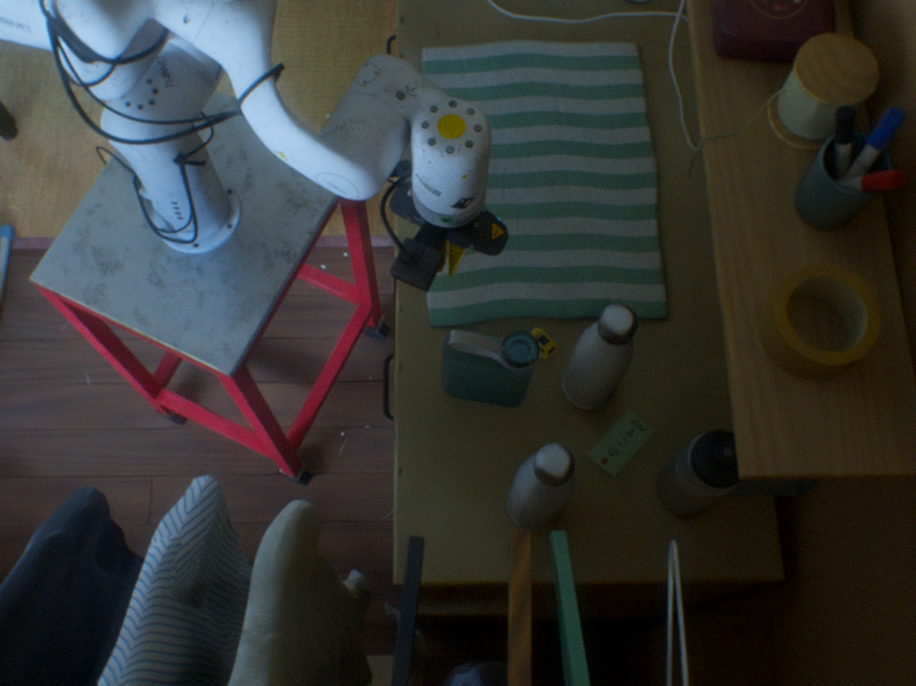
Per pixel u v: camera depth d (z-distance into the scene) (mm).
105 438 2151
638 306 1402
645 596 1543
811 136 1062
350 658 1215
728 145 1080
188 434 2157
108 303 1420
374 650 2015
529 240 1435
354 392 2195
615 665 2013
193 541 810
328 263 2297
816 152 1079
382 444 2157
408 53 1548
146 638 748
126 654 738
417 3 1579
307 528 815
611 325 1120
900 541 1038
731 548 1302
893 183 927
